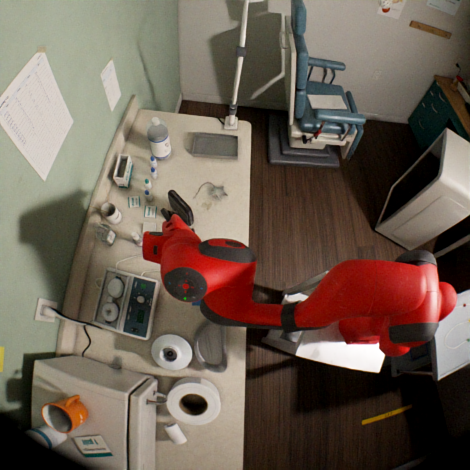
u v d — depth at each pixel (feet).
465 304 2.519
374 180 7.363
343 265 1.295
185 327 2.179
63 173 2.165
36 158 1.726
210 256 1.357
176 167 3.641
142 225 2.960
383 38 6.877
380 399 2.917
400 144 8.536
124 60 3.569
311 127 6.261
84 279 2.263
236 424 1.376
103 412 0.826
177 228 1.796
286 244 5.785
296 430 2.508
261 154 7.576
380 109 8.872
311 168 7.443
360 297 1.096
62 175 2.145
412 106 8.738
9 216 1.325
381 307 1.049
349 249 5.791
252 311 1.332
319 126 6.043
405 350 1.479
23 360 0.922
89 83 2.622
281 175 7.163
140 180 3.397
